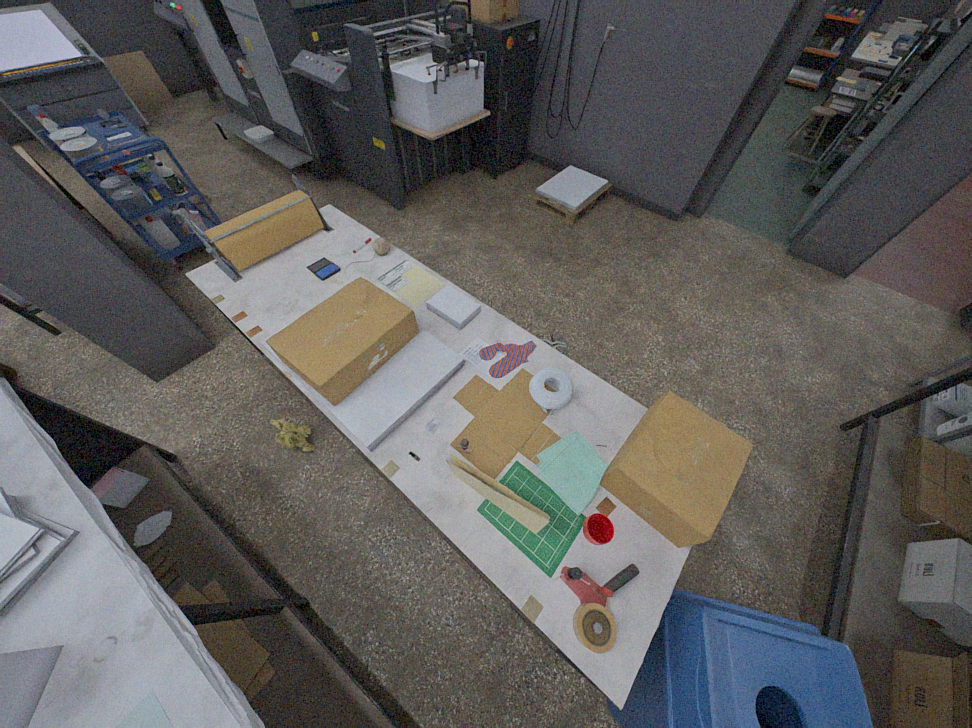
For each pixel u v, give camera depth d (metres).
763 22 2.410
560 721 1.471
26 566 0.898
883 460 1.946
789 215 3.788
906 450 1.979
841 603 1.565
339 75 2.740
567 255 3.255
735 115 2.877
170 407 2.231
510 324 1.564
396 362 1.365
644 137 3.341
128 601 0.904
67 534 0.972
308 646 1.393
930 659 1.331
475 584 1.742
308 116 3.347
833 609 1.551
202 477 1.990
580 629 0.902
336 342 1.231
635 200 3.773
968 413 2.054
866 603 1.553
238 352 2.494
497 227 3.468
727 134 3.099
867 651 1.455
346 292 1.375
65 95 3.729
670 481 1.000
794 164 4.486
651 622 0.958
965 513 1.699
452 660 1.572
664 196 3.564
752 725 0.904
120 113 2.726
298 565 1.761
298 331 1.251
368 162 3.398
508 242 3.336
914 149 2.484
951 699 1.214
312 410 2.255
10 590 0.868
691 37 2.691
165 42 4.671
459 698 1.501
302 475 2.017
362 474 2.033
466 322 1.538
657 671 1.137
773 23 2.384
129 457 1.797
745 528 1.938
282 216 1.697
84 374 2.346
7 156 1.431
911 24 4.794
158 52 4.672
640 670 1.254
